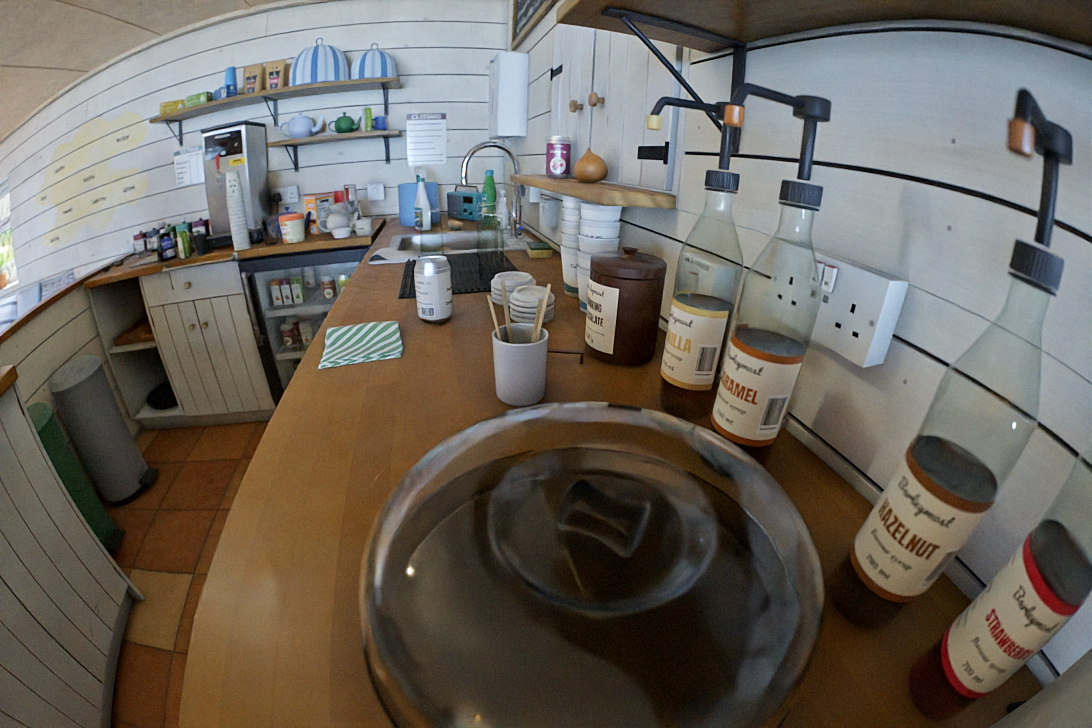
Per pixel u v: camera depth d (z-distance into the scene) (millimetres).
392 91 1787
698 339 434
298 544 287
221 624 203
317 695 180
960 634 142
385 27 1619
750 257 510
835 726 160
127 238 1559
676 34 442
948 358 267
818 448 424
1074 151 111
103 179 1341
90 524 809
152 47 1143
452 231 1638
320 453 395
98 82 1038
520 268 1102
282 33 1454
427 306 707
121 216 1491
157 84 1273
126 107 1233
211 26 1262
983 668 108
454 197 1941
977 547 224
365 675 201
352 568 276
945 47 195
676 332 450
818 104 251
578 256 771
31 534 365
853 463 375
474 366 590
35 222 1135
